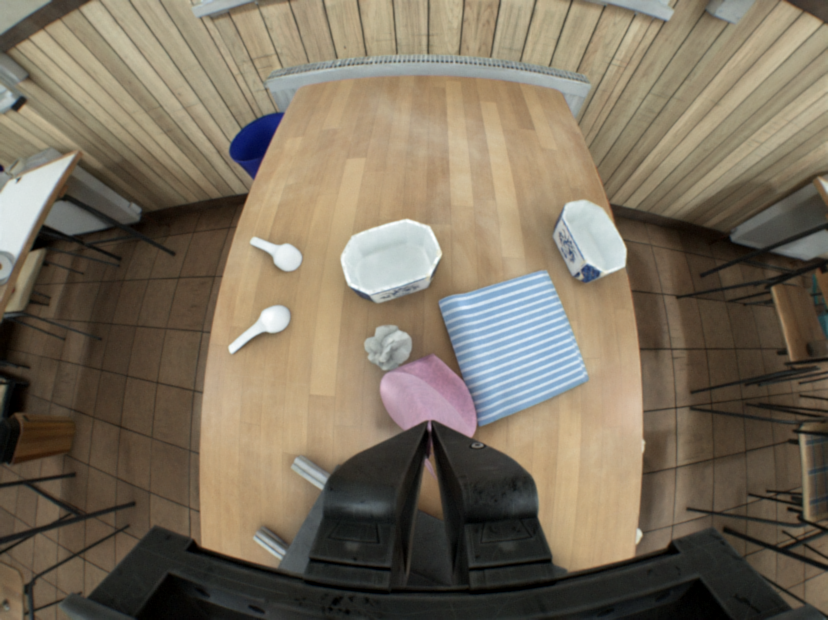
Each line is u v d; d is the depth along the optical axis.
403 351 0.368
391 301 0.421
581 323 0.406
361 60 0.622
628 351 0.392
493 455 0.081
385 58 0.628
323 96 0.572
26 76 0.422
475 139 0.510
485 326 0.404
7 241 0.534
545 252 0.438
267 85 0.670
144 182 1.065
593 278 0.394
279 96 0.685
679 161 0.845
